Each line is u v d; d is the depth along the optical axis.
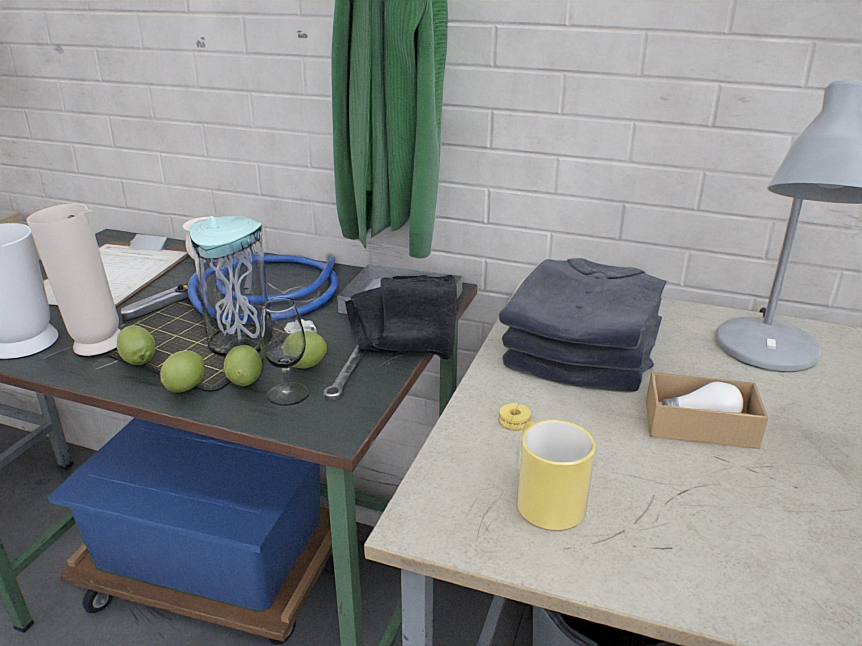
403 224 1.368
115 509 1.447
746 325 1.169
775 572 0.729
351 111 1.279
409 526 0.787
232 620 1.484
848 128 0.825
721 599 0.699
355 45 1.224
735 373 1.078
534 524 0.785
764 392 1.031
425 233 1.327
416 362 1.177
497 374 1.071
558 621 1.212
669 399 0.961
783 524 0.791
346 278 1.474
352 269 1.515
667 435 0.929
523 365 1.062
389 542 0.766
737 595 0.703
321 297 1.358
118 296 1.381
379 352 1.206
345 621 1.164
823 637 0.658
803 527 0.787
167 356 1.182
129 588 1.555
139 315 1.306
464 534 0.777
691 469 0.877
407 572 0.805
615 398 1.016
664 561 0.743
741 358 1.102
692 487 0.847
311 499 1.651
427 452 0.904
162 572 1.527
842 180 0.804
